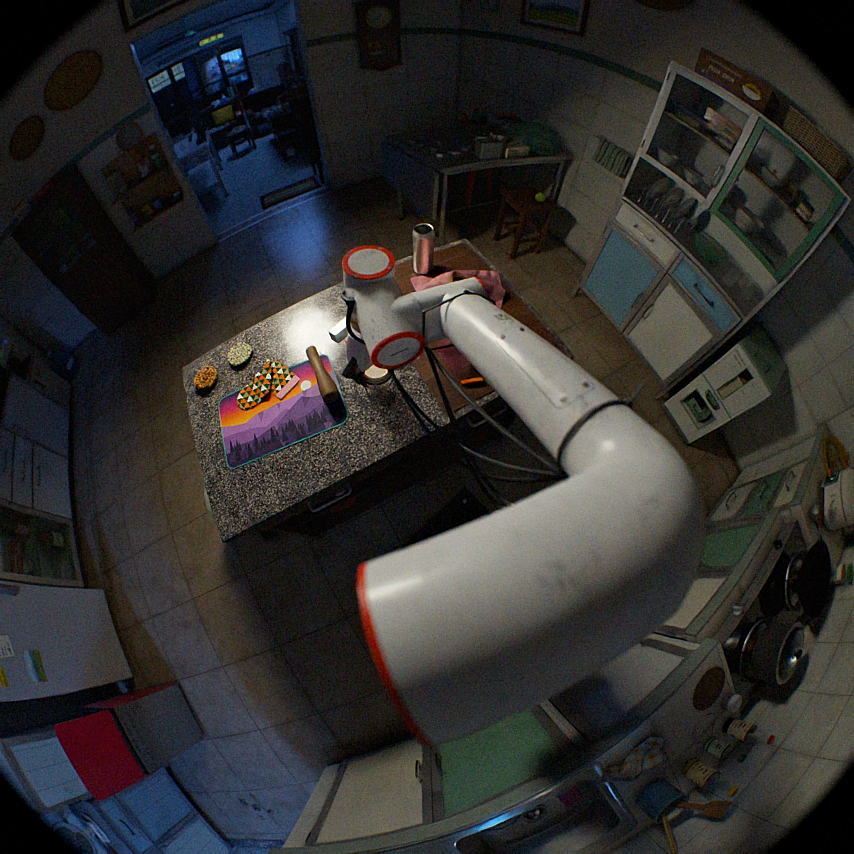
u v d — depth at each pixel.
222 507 0.740
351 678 1.262
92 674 0.808
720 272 1.043
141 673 1.149
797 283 0.749
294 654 1.294
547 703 0.936
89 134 0.701
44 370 1.456
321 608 1.382
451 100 2.036
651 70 0.667
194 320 1.997
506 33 1.093
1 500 0.746
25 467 1.038
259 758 1.044
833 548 0.606
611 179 1.490
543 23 0.830
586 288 1.854
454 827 0.433
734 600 0.716
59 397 1.623
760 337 1.053
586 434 0.221
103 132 0.784
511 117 1.654
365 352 0.602
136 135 1.017
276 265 2.154
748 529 0.962
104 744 0.439
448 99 2.017
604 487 0.158
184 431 1.691
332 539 1.499
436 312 0.428
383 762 0.943
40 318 1.461
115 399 1.784
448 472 1.613
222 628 1.316
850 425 0.650
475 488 1.585
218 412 0.832
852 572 0.423
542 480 0.302
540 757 0.636
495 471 1.613
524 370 0.284
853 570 0.442
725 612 0.706
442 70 1.693
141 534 1.463
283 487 0.761
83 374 1.889
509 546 0.145
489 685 0.111
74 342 1.960
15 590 0.570
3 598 0.468
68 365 1.785
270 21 2.890
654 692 0.597
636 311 1.571
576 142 1.501
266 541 1.487
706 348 1.232
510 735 0.831
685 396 1.515
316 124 1.881
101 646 1.003
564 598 0.122
